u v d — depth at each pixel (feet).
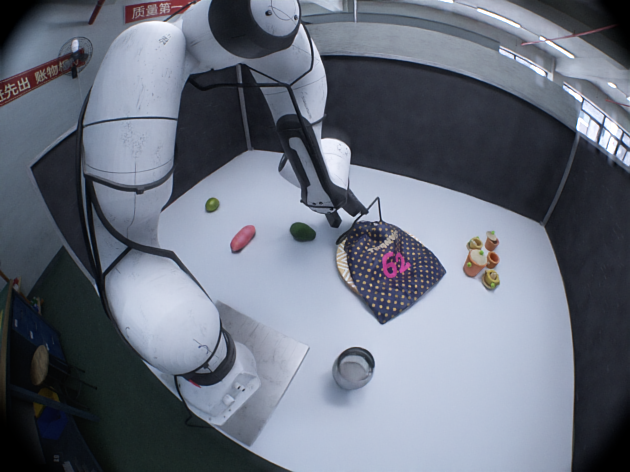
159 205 0.601
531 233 2.491
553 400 0.731
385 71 2.616
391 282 1.972
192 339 0.528
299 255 2.367
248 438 1.044
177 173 3.163
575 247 1.565
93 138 0.333
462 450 0.812
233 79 3.452
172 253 0.695
